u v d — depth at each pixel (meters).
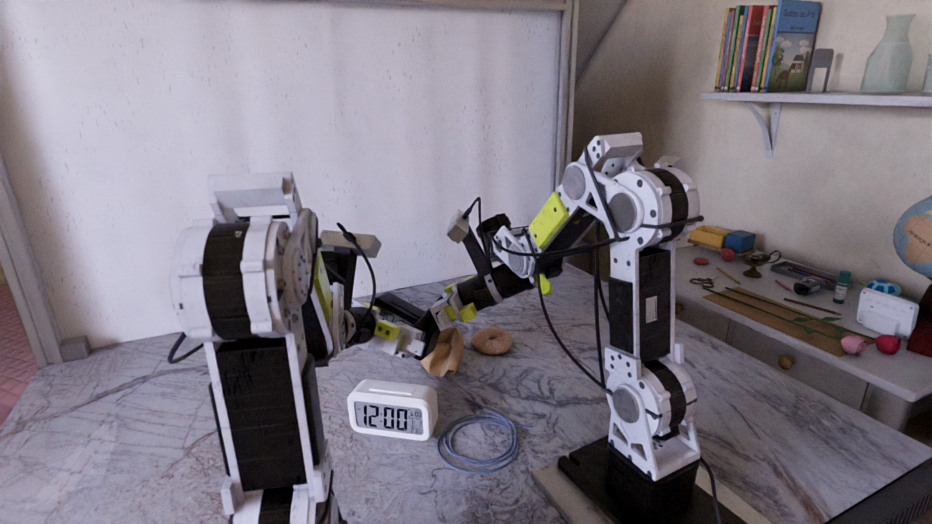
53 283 0.984
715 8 1.763
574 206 0.615
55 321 0.995
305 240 0.406
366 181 1.201
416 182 1.254
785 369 1.201
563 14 1.257
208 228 0.340
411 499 0.658
